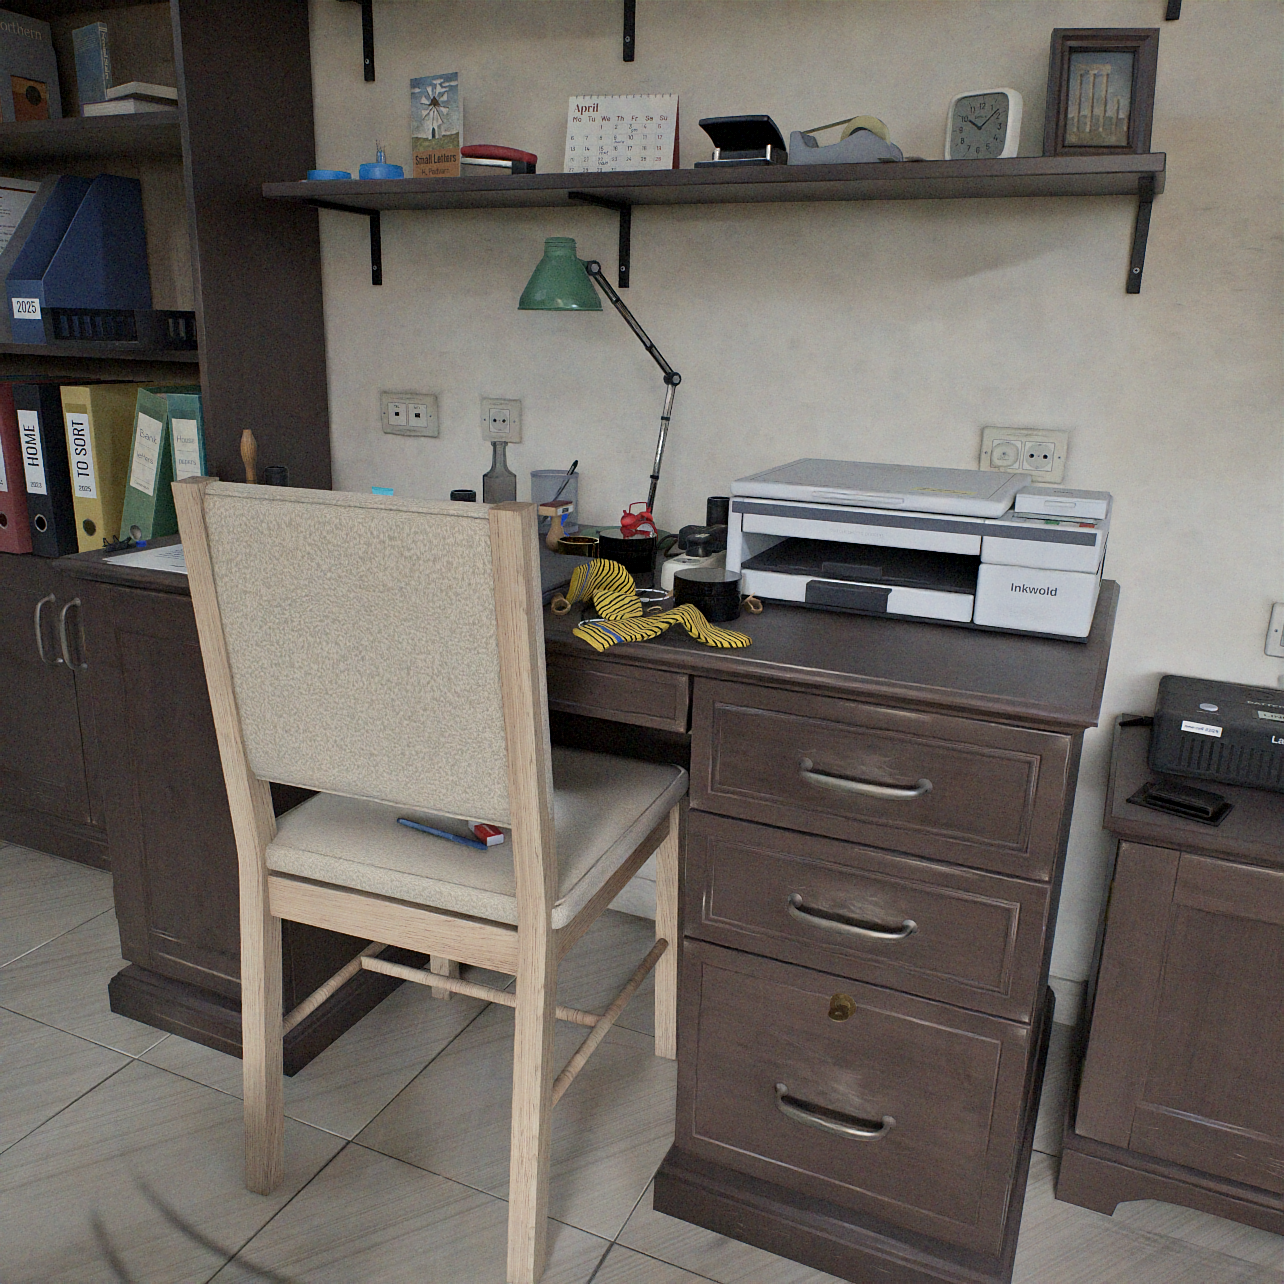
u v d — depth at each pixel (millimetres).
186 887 1684
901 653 1220
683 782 1573
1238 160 1456
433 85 1824
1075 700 1077
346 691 1194
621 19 1744
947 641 1273
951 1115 1233
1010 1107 1202
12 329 2053
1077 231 1554
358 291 2066
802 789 1212
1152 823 1288
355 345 2098
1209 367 1527
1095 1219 1428
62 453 2089
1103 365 1581
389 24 1909
